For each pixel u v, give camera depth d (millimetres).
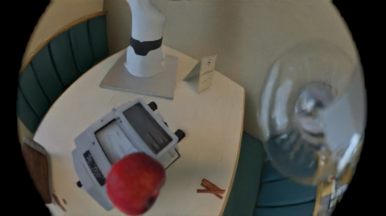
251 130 815
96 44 594
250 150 711
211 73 441
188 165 271
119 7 456
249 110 696
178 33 525
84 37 436
